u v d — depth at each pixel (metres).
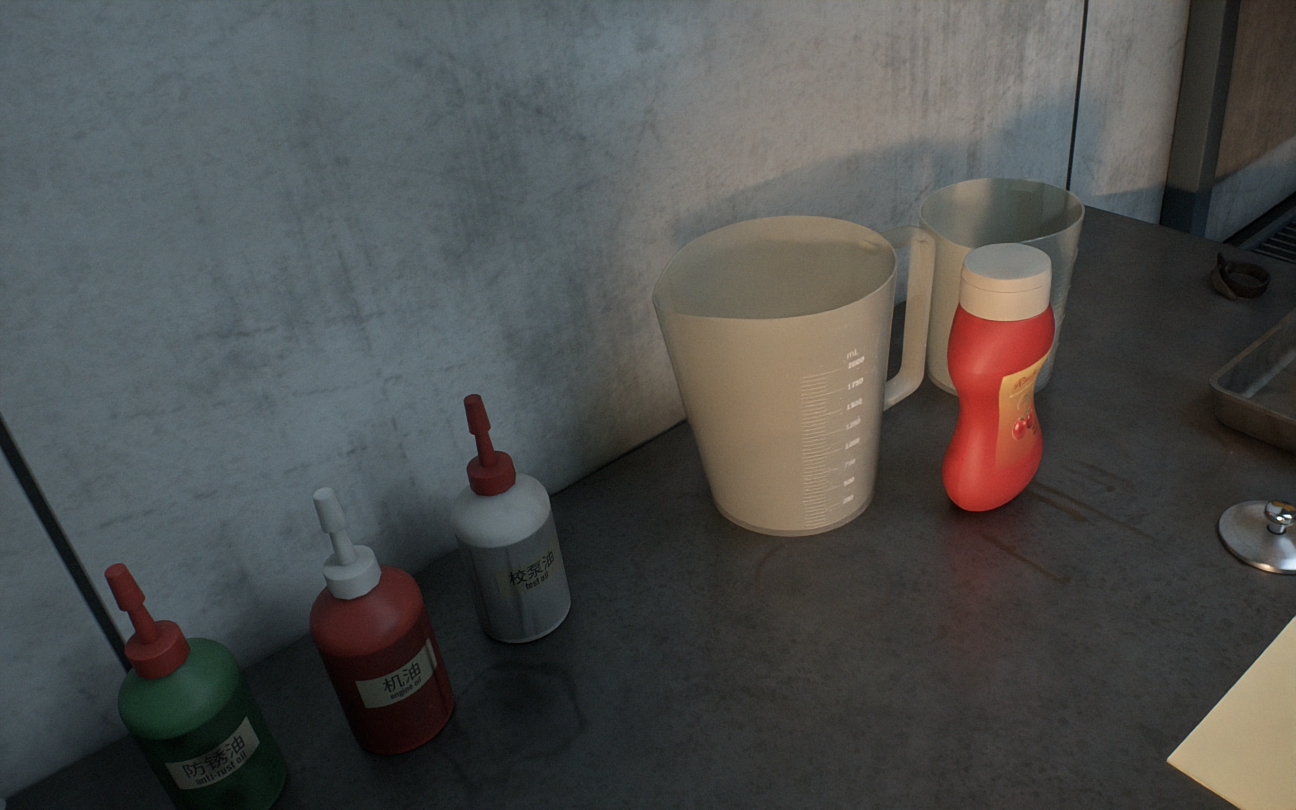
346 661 0.556
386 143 0.608
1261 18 1.238
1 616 0.571
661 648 0.642
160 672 0.520
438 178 0.637
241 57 0.541
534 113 0.662
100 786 0.603
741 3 0.733
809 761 0.562
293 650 0.681
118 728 0.643
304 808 0.576
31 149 0.496
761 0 0.743
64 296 0.531
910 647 0.620
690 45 0.719
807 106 0.812
